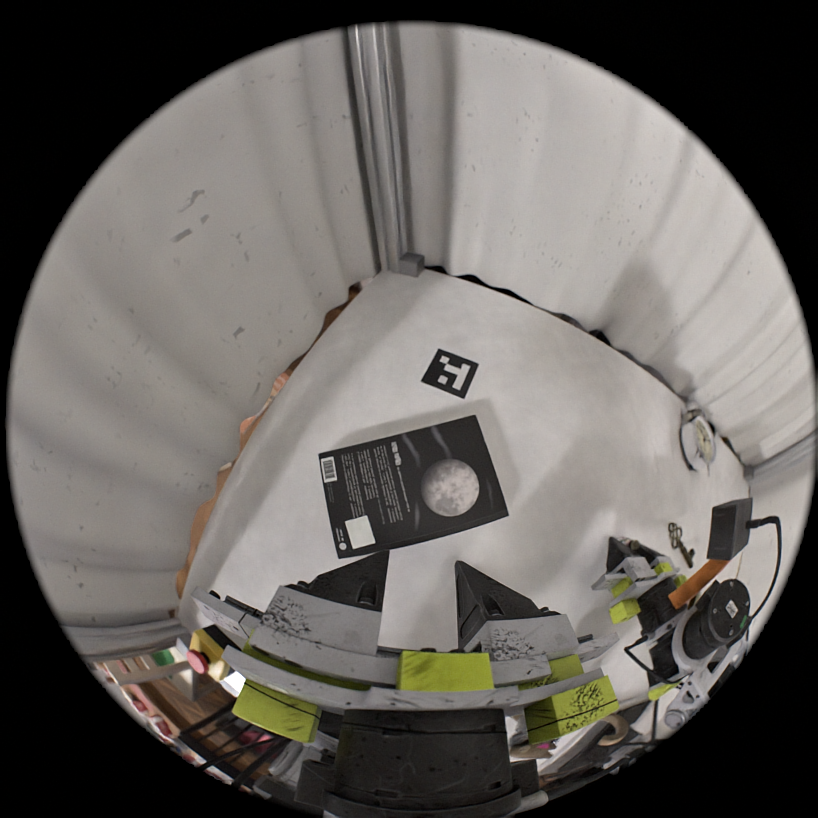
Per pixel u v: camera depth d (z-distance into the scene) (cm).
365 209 31.4
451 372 35.7
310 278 33.1
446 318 39.6
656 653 7.9
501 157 19.5
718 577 16.7
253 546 27.6
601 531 26.4
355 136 19.3
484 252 37.5
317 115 12.3
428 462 28.6
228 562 26.6
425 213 34.0
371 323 39.8
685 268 15.7
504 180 22.8
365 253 39.0
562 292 35.2
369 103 12.7
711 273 11.9
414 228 38.4
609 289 28.8
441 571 26.4
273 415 34.5
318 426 33.5
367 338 38.6
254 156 11.3
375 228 38.8
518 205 25.9
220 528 28.4
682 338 25.7
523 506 28.7
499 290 130.1
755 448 19.2
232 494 30.3
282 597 7.2
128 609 11.2
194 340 19.4
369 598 8.7
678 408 32.1
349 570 10.9
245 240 18.6
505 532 27.7
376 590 9.7
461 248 37.8
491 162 21.2
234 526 28.6
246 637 6.4
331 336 39.2
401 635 23.4
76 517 6.9
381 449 29.4
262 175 14.1
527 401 33.7
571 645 6.2
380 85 9.1
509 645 6.6
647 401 33.0
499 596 10.2
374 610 8.0
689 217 8.8
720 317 15.7
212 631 20.3
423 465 28.5
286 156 15.0
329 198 26.1
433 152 22.5
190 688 32.5
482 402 33.9
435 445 29.3
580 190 17.6
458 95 10.7
